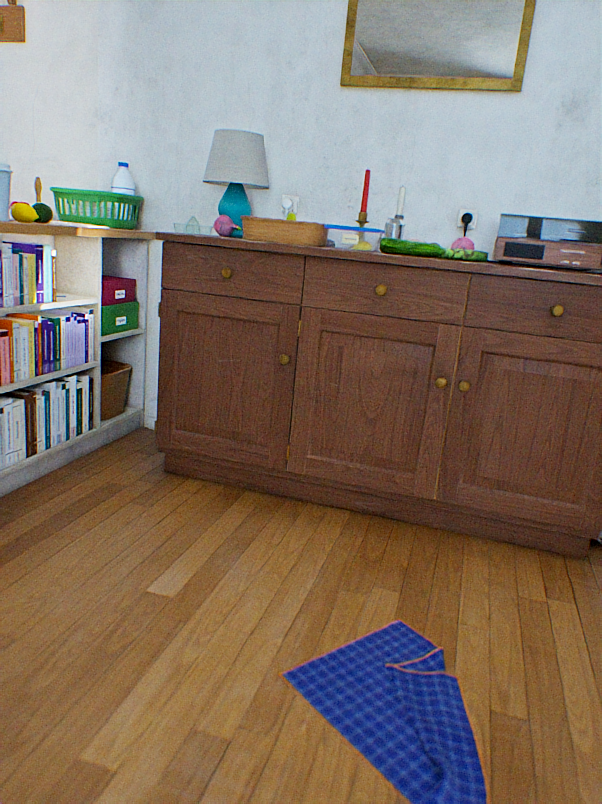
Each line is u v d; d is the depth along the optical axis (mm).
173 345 2105
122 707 1159
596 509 1830
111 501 1999
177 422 2176
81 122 2517
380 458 1987
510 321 1780
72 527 1809
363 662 1345
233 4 2246
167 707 1170
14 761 1025
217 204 2432
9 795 965
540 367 1790
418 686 1285
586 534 1875
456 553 1873
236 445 2123
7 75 2563
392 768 1080
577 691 1320
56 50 2478
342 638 1422
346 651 1376
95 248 2225
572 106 2018
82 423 2322
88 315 2248
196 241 1976
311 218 2340
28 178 2643
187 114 2385
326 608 1531
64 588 1511
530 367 1797
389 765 1086
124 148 2490
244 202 2200
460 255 1842
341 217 2308
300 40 2209
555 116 2038
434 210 2210
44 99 2540
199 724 1137
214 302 2027
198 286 2030
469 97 2097
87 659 1276
